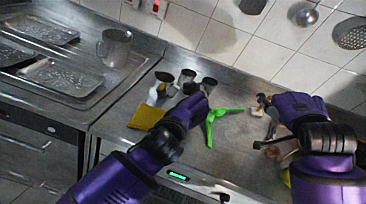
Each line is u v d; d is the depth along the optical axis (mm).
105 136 793
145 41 1196
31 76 880
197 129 917
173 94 1034
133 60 1148
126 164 493
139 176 491
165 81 1006
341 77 1064
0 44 958
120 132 801
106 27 1206
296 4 917
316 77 1095
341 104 1157
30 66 888
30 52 960
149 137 562
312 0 897
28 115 854
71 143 917
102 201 471
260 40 1046
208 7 1011
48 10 1237
